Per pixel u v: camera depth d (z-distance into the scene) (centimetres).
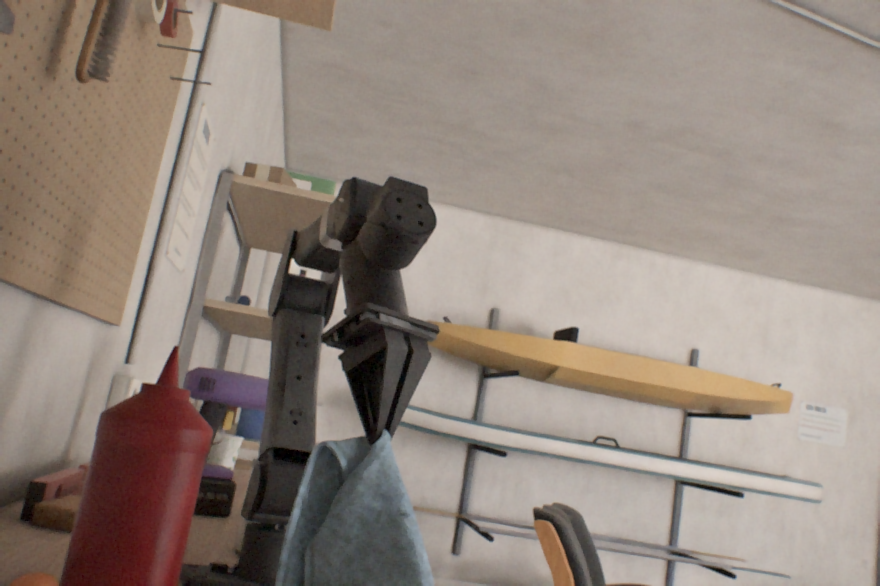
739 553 577.9
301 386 97.1
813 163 388.6
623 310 589.6
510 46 325.1
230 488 134.4
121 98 125.8
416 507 523.4
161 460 53.0
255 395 138.5
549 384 570.1
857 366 619.8
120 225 141.0
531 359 493.5
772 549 583.3
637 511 568.1
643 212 513.6
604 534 561.0
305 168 548.8
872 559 597.3
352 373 76.0
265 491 88.4
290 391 96.1
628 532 564.5
